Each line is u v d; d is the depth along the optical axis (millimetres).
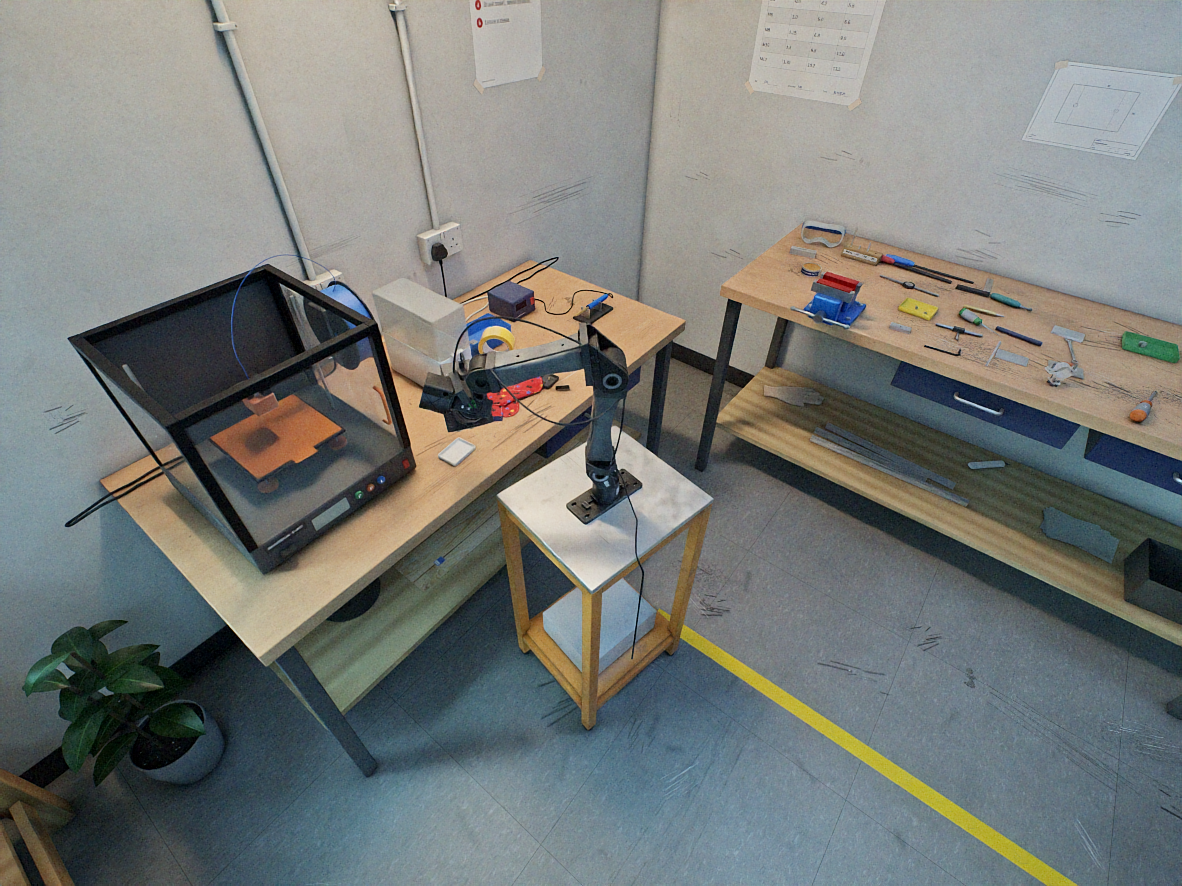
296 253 1519
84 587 1457
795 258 2090
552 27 1866
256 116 1292
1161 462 1455
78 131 1088
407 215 1738
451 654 1907
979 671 1896
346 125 1479
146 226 1235
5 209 1055
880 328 1749
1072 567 1934
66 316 1193
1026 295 1917
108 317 1252
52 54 1019
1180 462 1430
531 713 1772
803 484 2499
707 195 2540
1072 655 1943
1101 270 1845
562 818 1570
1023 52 1688
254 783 1619
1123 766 1692
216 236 1351
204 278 1369
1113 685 1870
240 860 1489
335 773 1641
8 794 1379
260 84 1289
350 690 1591
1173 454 1405
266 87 1301
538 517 1337
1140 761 1703
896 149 2012
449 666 1877
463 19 1608
